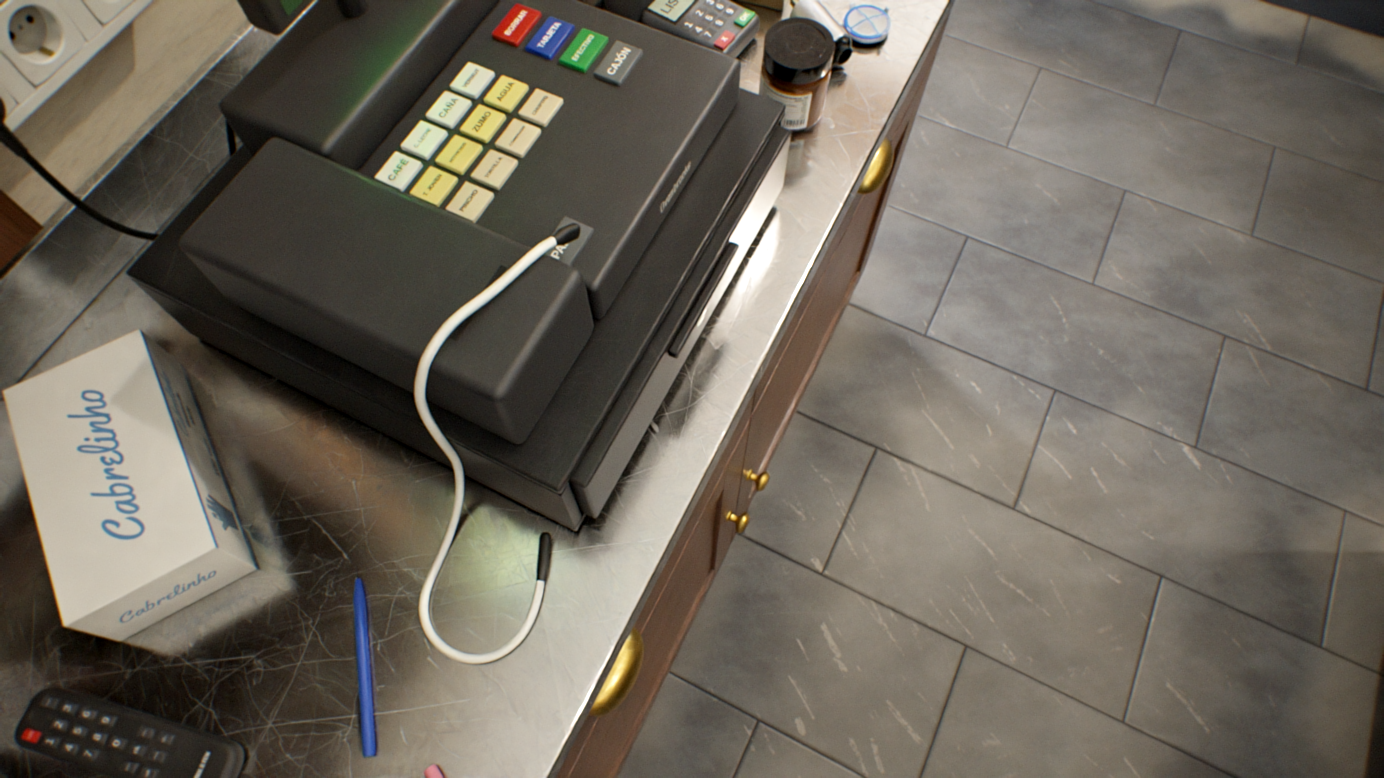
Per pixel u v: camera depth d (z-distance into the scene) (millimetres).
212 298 653
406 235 576
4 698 630
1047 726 1473
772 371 1000
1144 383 1751
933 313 1831
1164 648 1526
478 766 605
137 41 729
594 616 649
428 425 575
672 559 875
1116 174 1983
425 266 565
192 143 805
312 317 564
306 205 588
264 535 680
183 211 689
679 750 1465
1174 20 2194
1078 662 1518
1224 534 1614
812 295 1070
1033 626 1546
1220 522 1624
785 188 821
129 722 605
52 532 615
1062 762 1448
